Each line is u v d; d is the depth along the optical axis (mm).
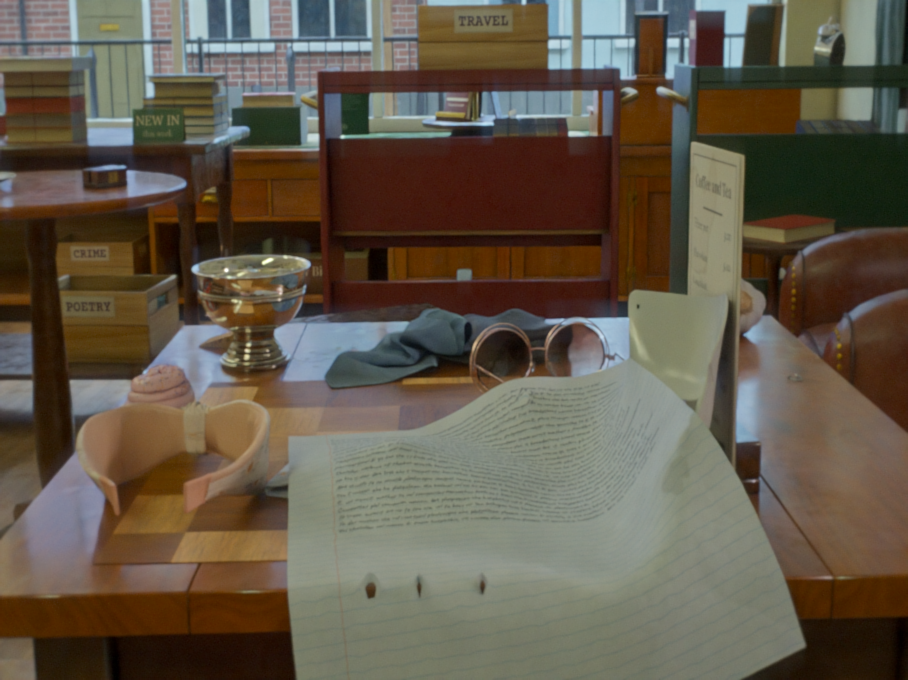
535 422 992
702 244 927
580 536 824
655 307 943
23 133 3617
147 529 844
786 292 2948
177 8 5771
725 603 757
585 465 934
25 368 3747
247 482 874
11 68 3516
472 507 851
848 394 1136
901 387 2246
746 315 1337
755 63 5120
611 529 825
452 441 998
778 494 896
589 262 5145
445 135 5652
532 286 3642
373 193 3628
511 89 3498
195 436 952
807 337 2760
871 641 824
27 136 3617
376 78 3501
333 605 749
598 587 753
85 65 3649
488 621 749
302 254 5329
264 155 5068
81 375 3682
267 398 1142
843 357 2276
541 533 826
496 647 748
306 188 5112
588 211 3631
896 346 2241
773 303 3315
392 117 5840
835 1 5588
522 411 1003
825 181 3587
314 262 5224
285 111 5197
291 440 1015
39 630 752
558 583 757
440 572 766
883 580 763
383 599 751
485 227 3653
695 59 5055
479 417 1022
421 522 835
